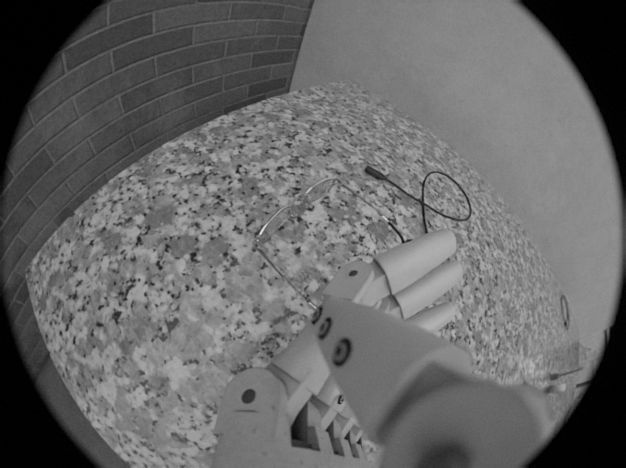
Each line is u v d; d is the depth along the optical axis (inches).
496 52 12.82
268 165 10.72
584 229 14.57
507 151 20.57
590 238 13.81
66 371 3.27
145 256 6.86
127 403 4.02
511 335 9.60
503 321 9.97
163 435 3.92
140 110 16.72
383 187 12.27
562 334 11.92
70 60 4.98
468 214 14.04
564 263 19.93
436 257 2.46
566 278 20.28
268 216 9.22
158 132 21.22
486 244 13.04
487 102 18.56
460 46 15.65
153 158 9.12
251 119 12.47
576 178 13.16
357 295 2.23
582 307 17.70
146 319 5.84
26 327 8.92
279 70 30.24
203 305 6.76
